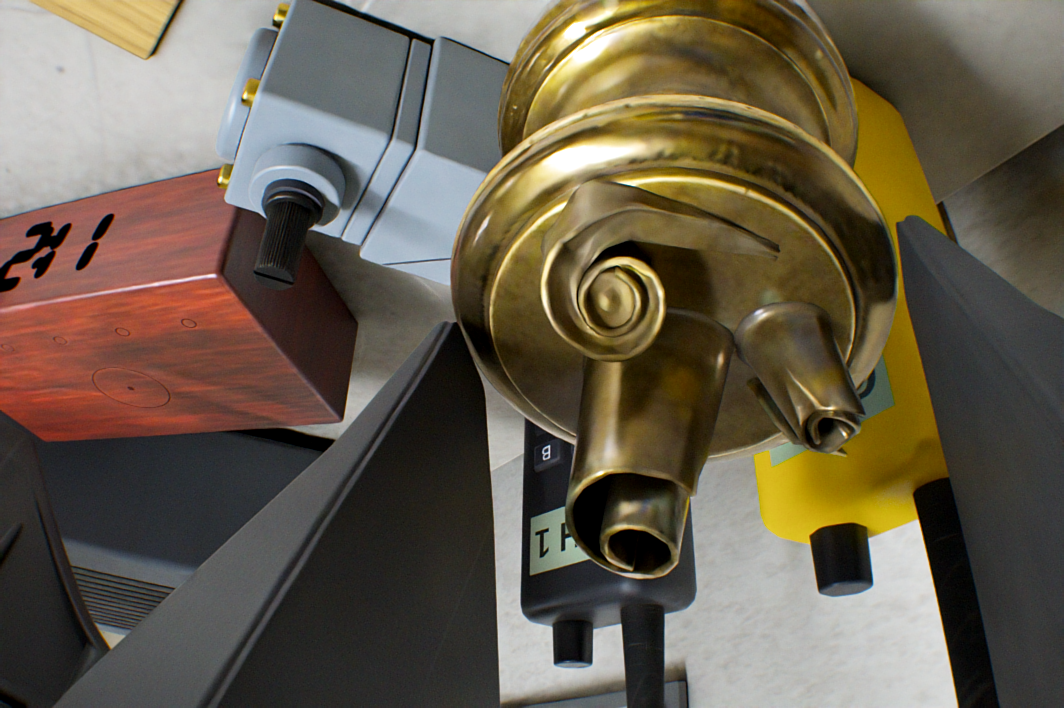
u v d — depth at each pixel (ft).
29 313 0.738
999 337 0.200
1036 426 0.175
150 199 0.766
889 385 0.503
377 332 1.036
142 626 0.212
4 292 0.746
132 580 1.146
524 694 1.356
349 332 0.975
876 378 0.515
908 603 0.823
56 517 1.031
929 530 0.482
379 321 1.014
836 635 0.888
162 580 1.137
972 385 0.226
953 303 0.228
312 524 0.233
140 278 0.705
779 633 0.959
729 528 1.094
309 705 0.207
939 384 0.268
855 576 0.535
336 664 0.223
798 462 0.560
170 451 1.164
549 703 1.257
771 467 0.582
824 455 0.539
